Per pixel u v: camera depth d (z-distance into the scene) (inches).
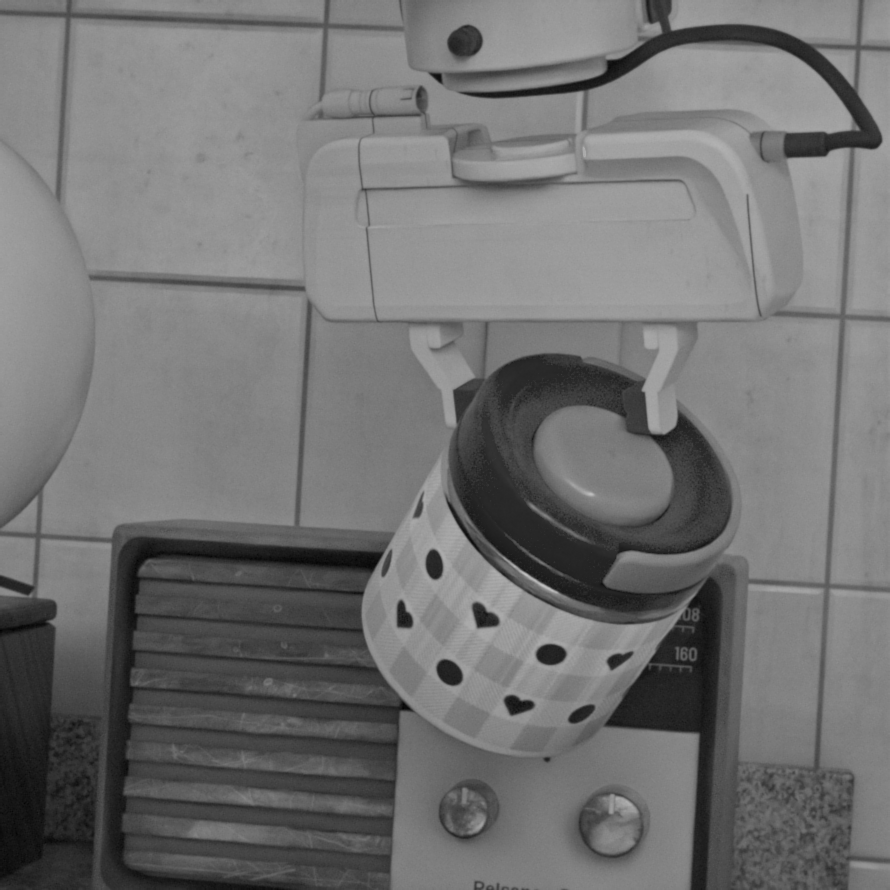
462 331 39.53
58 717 55.46
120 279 56.21
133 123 56.20
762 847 53.77
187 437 56.03
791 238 36.48
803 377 54.60
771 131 35.88
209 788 46.80
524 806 45.84
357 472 55.62
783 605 54.61
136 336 56.16
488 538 36.46
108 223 56.25
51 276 21.77
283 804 46.55
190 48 56.08
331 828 46.63
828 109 54.58
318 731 46.45
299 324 55.78
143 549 46.86
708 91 54.86
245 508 55.88
